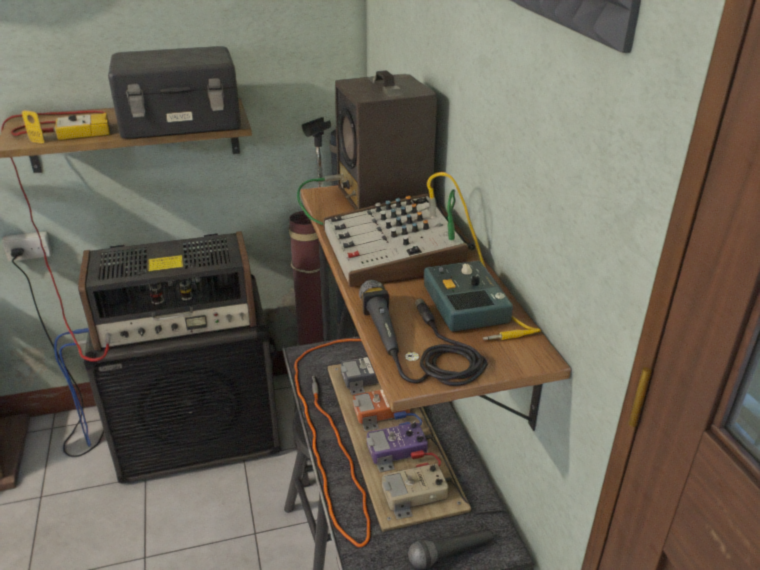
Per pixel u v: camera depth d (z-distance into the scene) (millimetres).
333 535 1403
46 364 2333
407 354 1141
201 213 2200
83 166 2027
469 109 1376
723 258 756
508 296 1289
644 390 924
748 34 679
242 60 1991
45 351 2307
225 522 2055
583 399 1097
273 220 2280
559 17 938
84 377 2399
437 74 1522
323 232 1495
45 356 2317
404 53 1725
